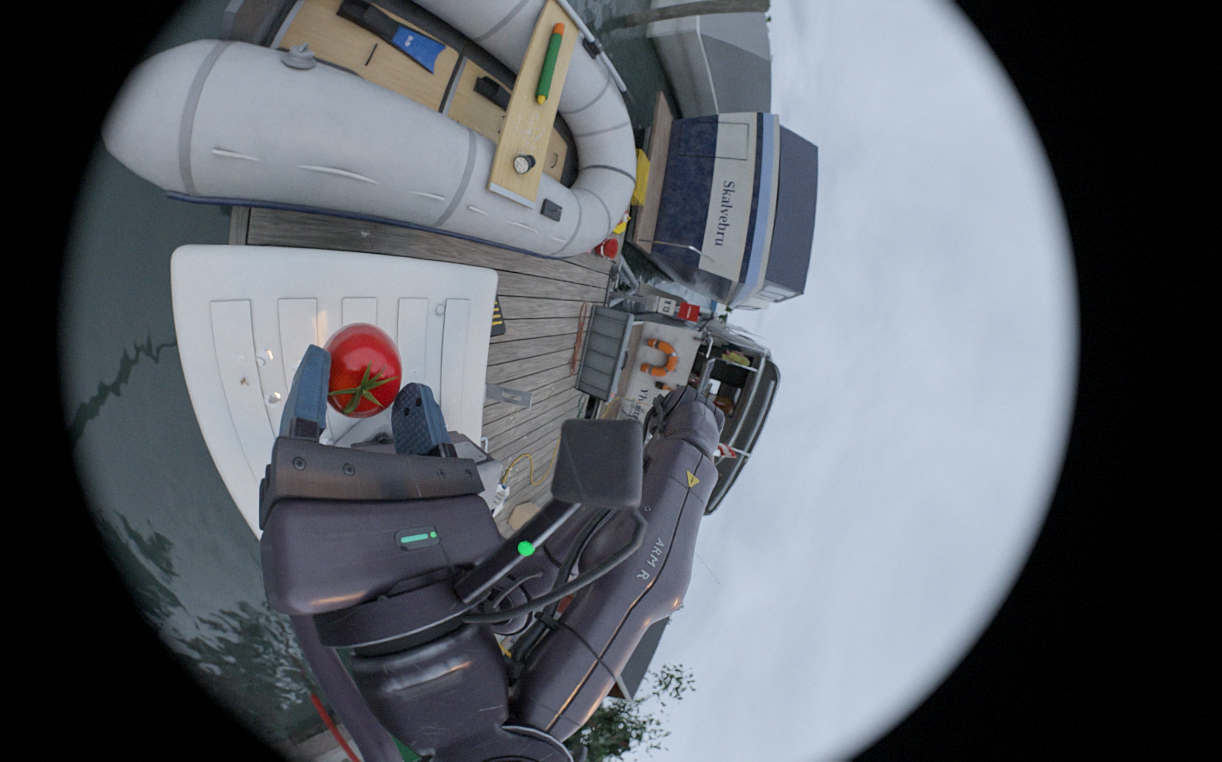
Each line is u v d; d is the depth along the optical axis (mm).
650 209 2643
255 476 176
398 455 87
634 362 3607
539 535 60
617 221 1289
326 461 59
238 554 448
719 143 2337
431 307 389
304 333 231
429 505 82
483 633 53
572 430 69
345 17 256
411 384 144
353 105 291
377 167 399
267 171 239
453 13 411
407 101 395
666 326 3315
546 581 201
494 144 640
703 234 2624
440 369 435
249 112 147
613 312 1979
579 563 104
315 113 242
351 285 273
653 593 79
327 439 274
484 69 709
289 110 202
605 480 58
